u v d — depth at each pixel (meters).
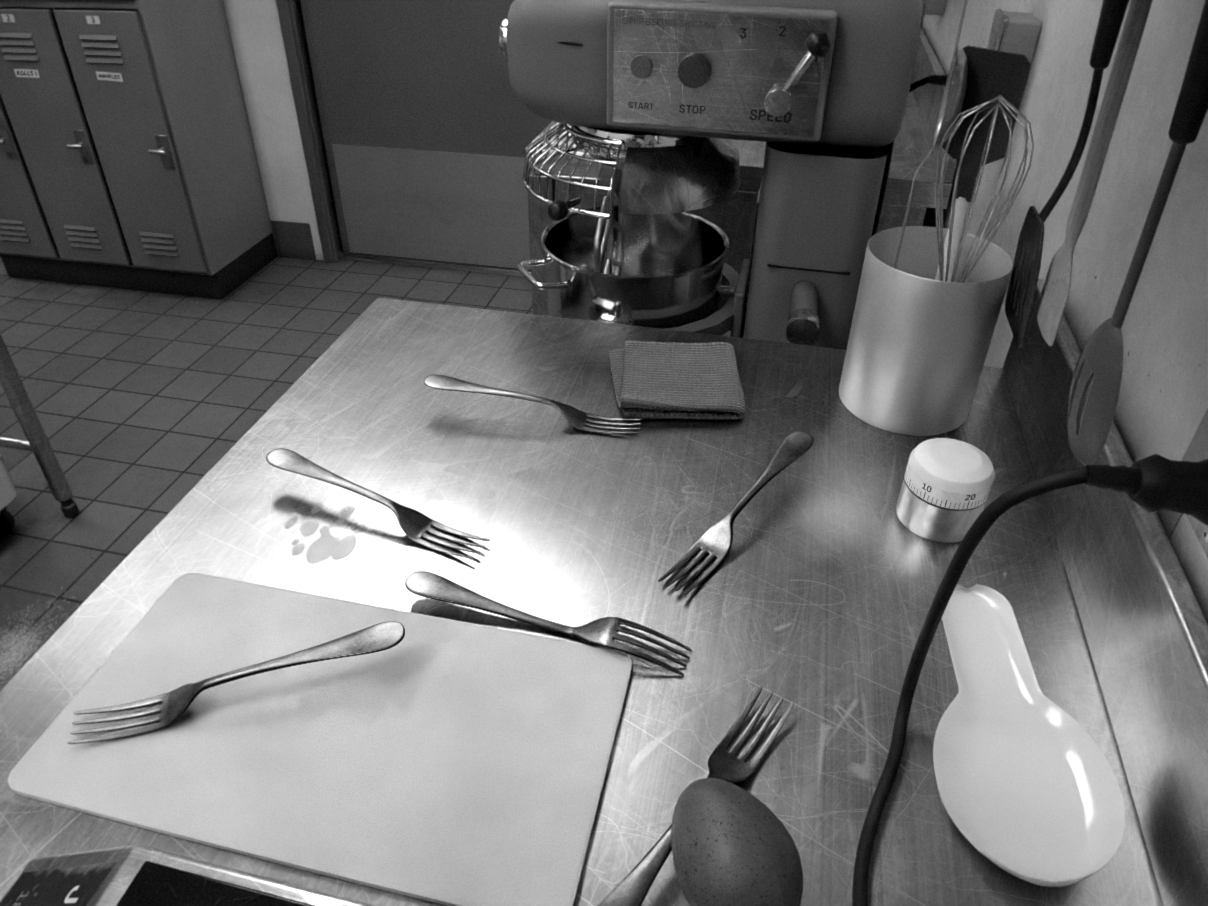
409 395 0.799
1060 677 0.537
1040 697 0.502
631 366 0.822
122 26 2.408
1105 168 0.692
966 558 0.427
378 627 0.524
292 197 3.095
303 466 0.665
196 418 2.354
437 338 0.888
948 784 0.465
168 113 2.557
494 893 0.419
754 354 0.868
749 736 0.501
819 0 0.865
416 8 2.651
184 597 0.579
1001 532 0.650
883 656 0.550
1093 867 0.415
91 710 0.497
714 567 0.612
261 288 3.025
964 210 0.704
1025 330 0.653
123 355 2.634
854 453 0.731
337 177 3.050
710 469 0.711
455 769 0.476
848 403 0.779
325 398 0.793
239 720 0.500
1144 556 0.494
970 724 0.500
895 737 0.491
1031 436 0.732
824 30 0.855
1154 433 0.547
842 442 0.744
